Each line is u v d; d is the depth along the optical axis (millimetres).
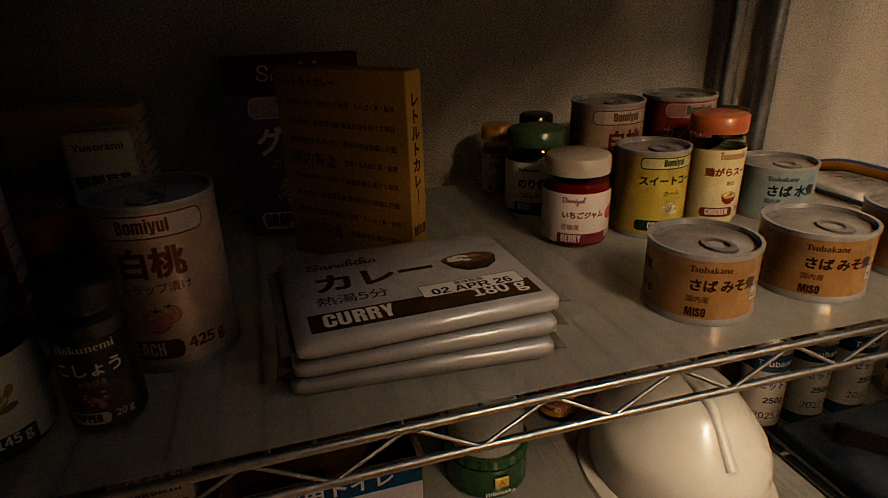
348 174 503
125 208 343
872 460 856
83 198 368
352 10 657
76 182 488
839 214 477
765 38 787
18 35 582
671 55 790
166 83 631
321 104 490
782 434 923
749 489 642
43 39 588
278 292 409
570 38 741
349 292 390
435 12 683
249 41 639
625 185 563
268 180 584
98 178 492
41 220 425
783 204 492
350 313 364
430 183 757
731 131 556
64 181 516
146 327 373
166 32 615
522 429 727
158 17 608
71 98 612
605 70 770
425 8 678
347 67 475
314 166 518
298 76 491
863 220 463
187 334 382
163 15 609
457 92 724
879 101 919
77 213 437
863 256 434
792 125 889
